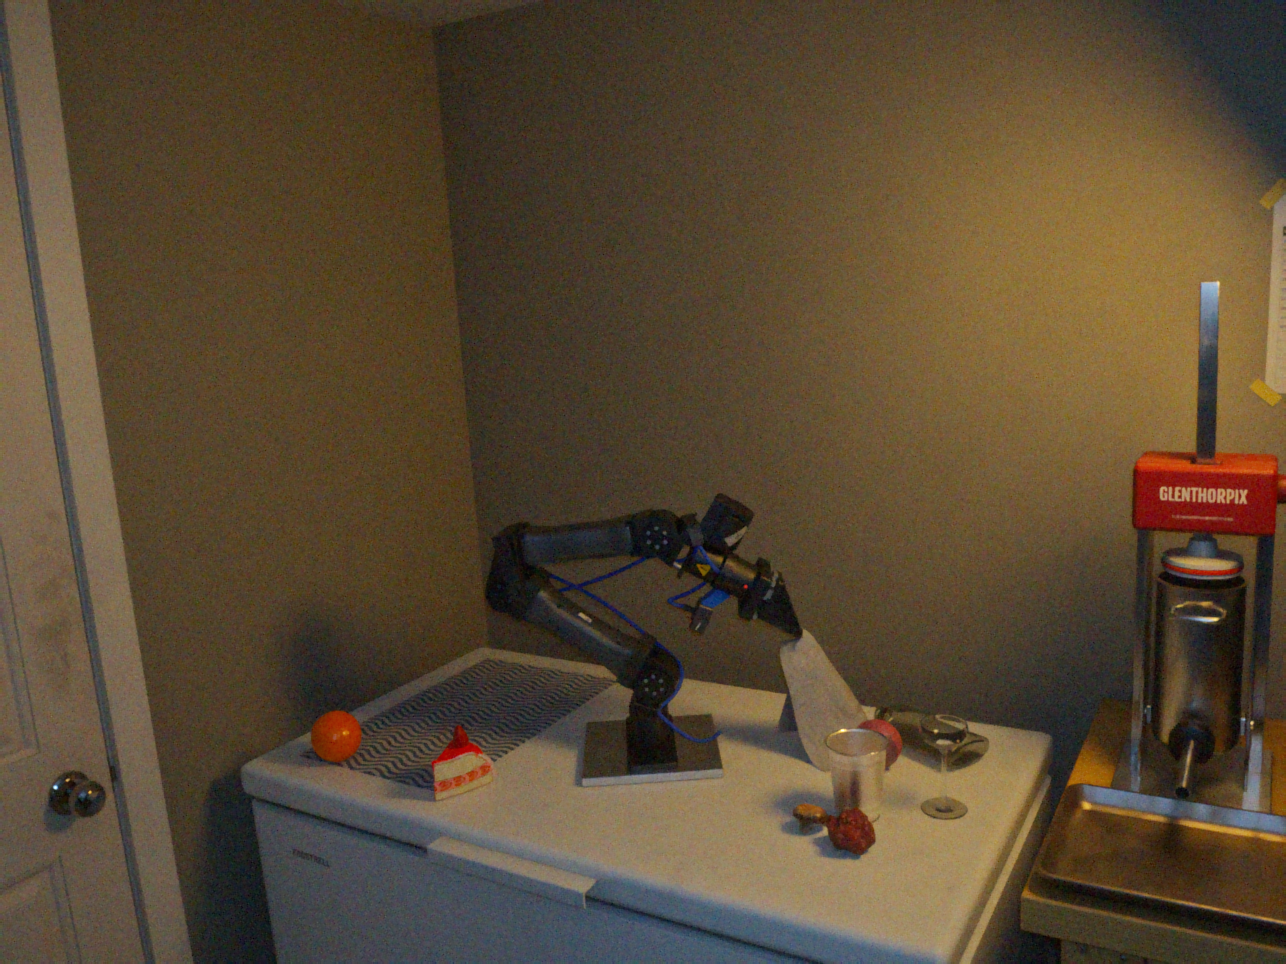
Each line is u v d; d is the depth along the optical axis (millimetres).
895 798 1458
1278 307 1458
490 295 2166
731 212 1860
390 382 2059
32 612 1468
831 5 1702
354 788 1591
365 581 2022
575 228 2032
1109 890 1115
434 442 2174
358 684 2015
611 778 1550
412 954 1567
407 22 2055
